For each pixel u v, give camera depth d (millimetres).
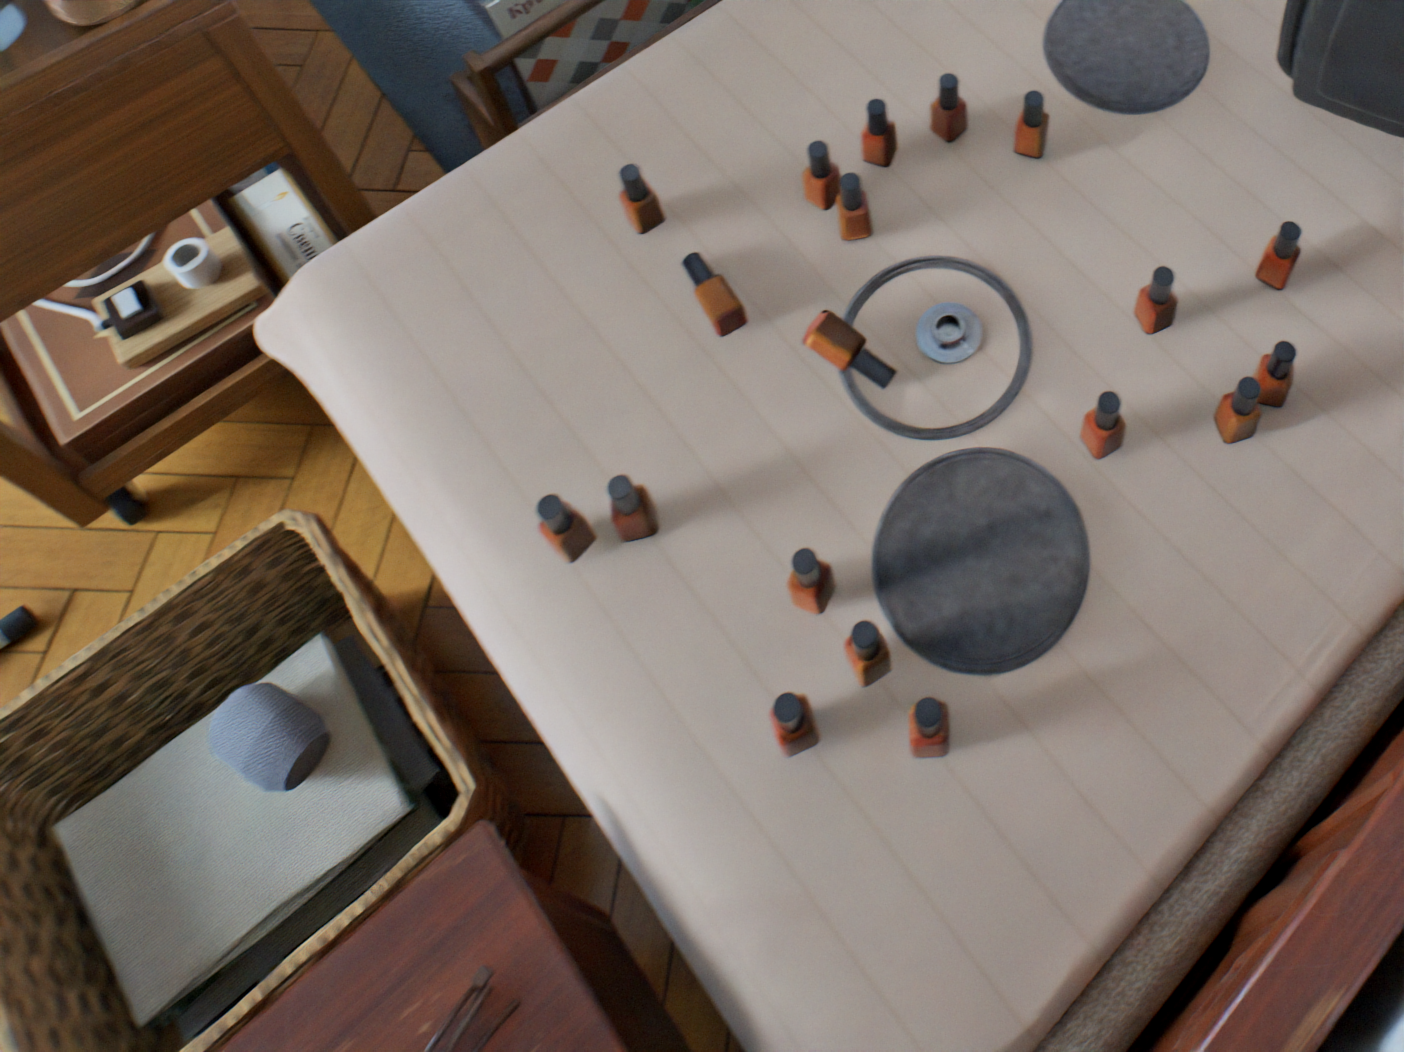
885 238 1092
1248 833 846
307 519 1199
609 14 1550
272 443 1479
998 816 838
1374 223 1117
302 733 1115
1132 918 807
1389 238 1108
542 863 1244
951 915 804
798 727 822
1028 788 849
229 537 1415
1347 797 886
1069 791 848
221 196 1560
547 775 1288
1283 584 931
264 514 1431
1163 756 862
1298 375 1030
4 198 1076
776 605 912
